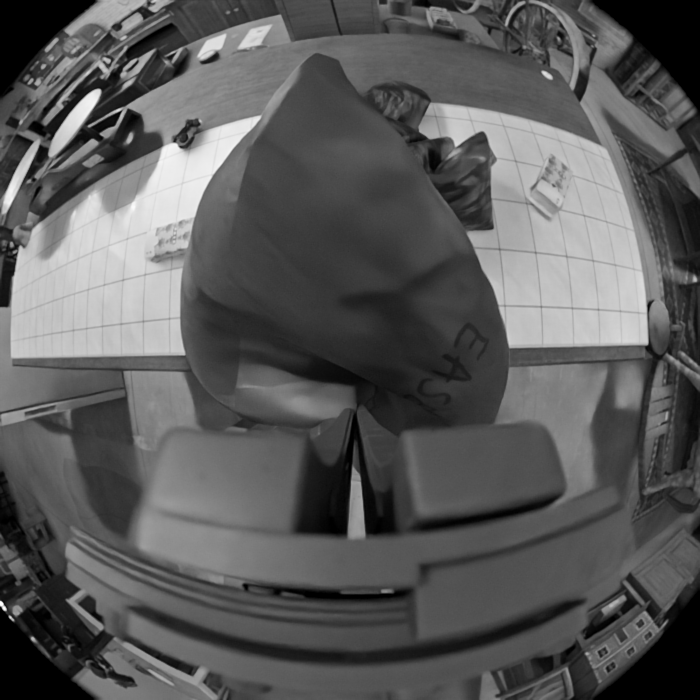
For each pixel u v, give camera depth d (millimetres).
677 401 986
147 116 347
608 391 1079
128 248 350
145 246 323
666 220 939
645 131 868
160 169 342
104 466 1396
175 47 1052
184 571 1367
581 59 306
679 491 957
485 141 217
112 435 1370
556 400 1118
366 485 84
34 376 723
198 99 334
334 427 102
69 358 375
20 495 1747
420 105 273
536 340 299
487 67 282
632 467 1055
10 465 1732
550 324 297
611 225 276
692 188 794
